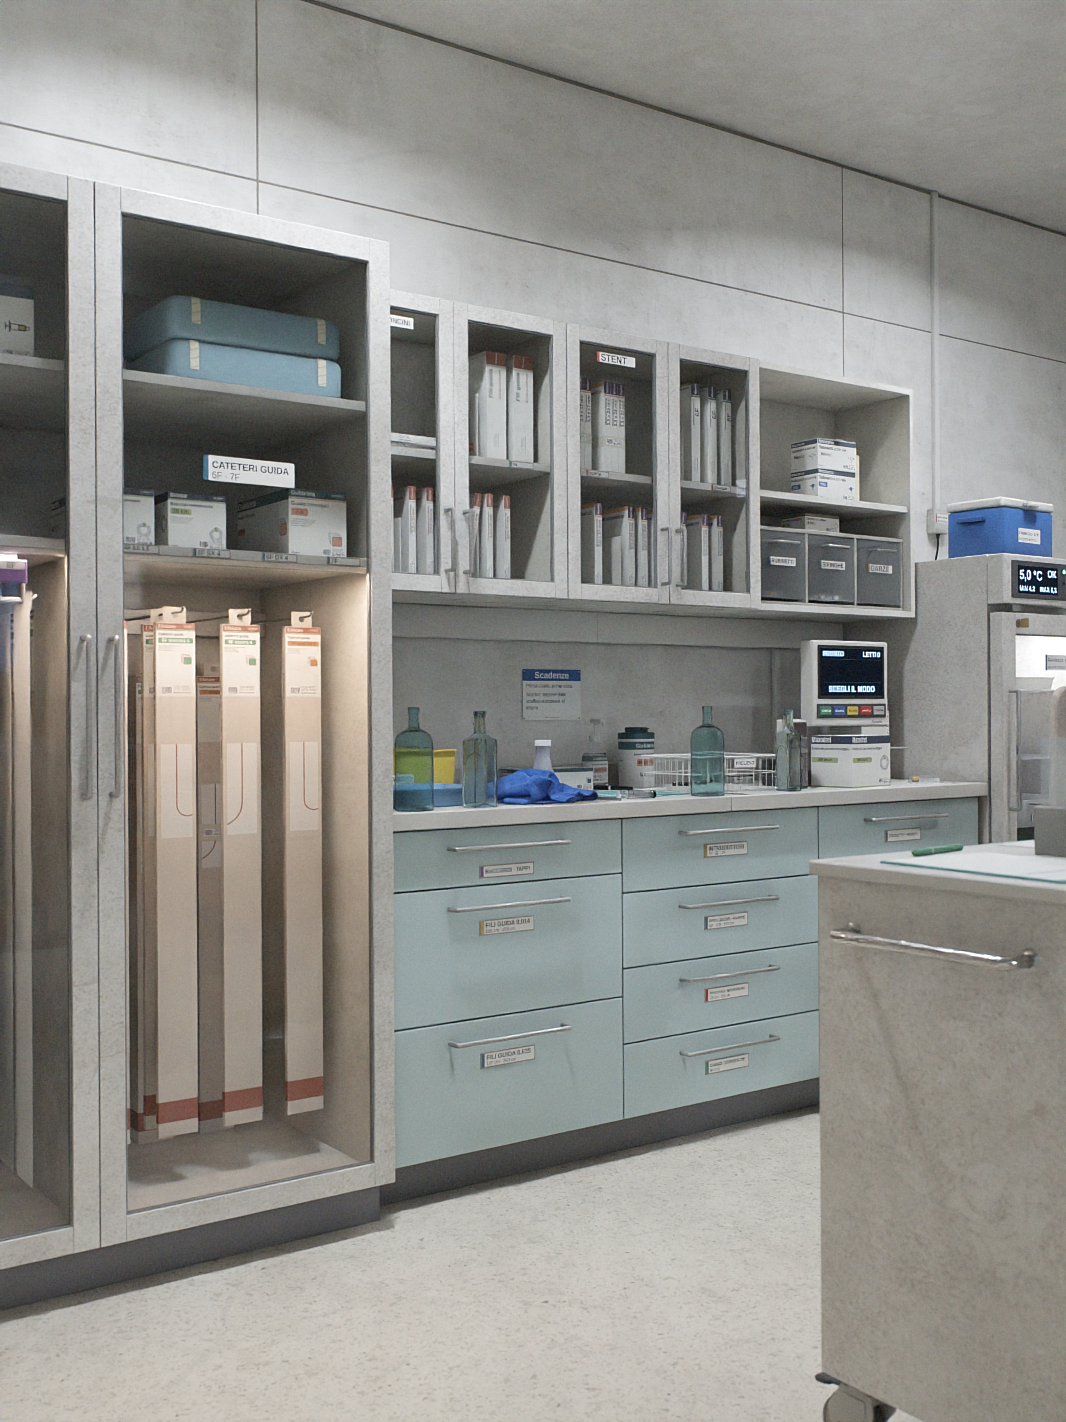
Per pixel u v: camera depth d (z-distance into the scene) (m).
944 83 4.315
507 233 4.139
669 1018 3.692
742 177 4.675
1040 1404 1.846
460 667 4.040
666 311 4.485
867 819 4.105
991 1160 1.906
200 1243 2.948
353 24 3.853
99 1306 2.736
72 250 2.733
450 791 3.432
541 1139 3.544
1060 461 5.659
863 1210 2.087
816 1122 3.930
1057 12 3.879
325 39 3.804
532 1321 2.657
